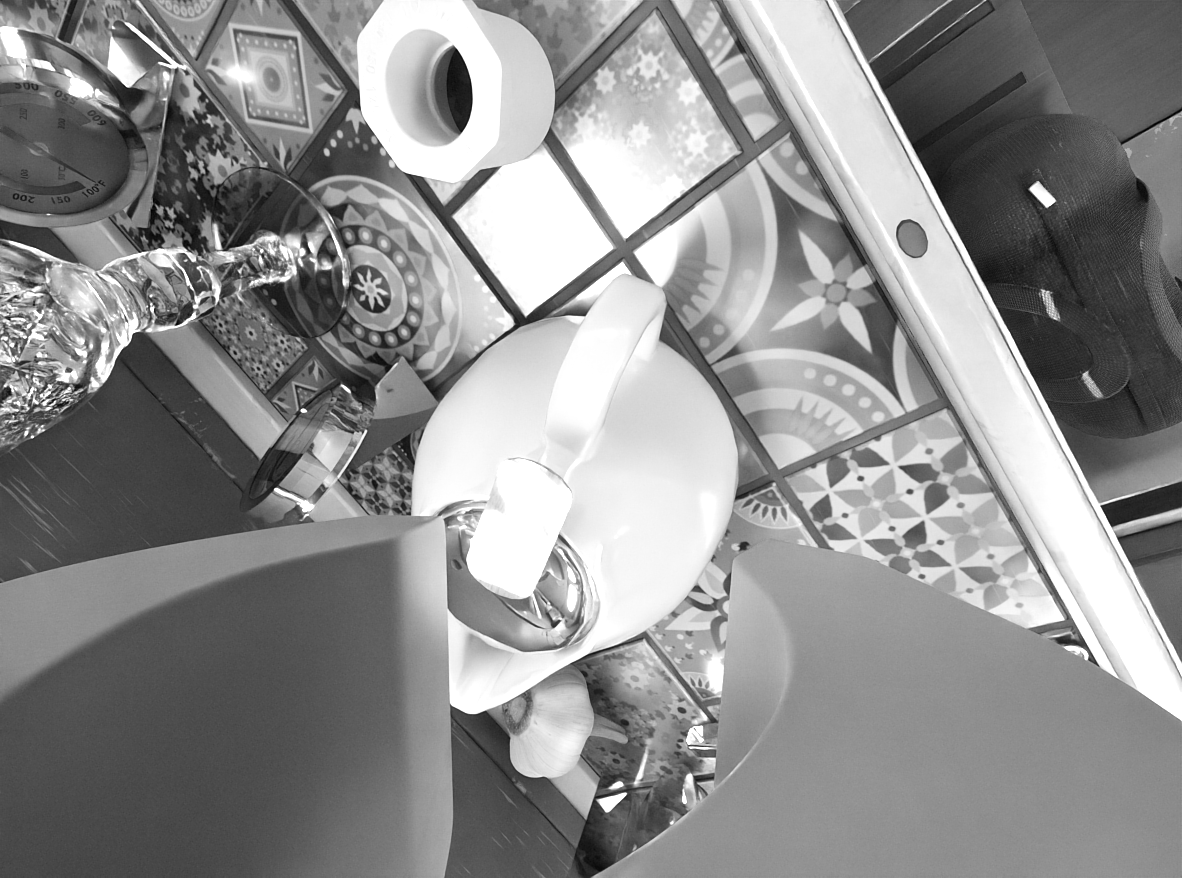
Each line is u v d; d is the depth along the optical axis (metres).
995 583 0.214
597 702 0.323
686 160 0.181
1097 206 0.465
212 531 0.281
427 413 0.263
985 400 0.172
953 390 0.191
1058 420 0.735
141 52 0.224
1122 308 0.489
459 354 0.244
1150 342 0.487
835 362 0.196
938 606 0.054
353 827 0.066
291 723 0.056
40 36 0.193
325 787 0.061
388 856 0.073
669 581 0.176
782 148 0.172
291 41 0.204
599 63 0.178
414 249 0.227
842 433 0.206
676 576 0.178
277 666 0.054
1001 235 0.487
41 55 0.194
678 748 0.319
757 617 0.053
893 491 0.210
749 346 0.203
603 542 0.158
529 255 0.213
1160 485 0.568
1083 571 0.186
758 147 0.175
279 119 0.220
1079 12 0.728
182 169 0.245
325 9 0.195
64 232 0.285
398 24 0.152
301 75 0.209
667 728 0.314
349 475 0.301
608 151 0.188
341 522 0.081
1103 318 0.492
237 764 0.050
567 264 0.210
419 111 0.174
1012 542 0.205
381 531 0.073
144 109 0.227
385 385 0.263
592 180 0.193
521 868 0.330
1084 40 0.738
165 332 0.296
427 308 0.238
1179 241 0.799
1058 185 0.458
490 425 0.168
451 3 0.145
